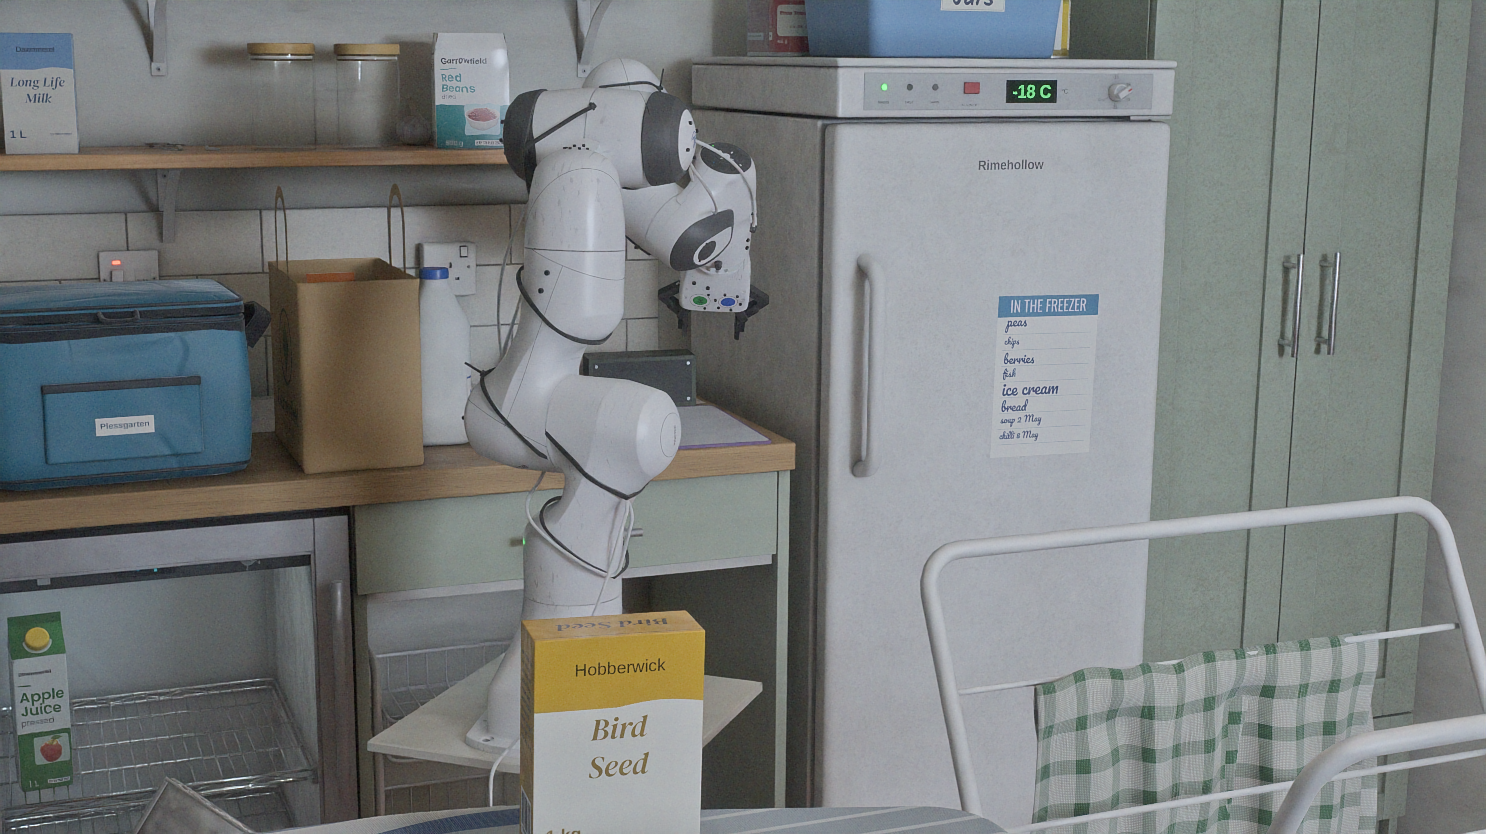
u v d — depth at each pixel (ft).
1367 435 10.337
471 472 8.076
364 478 7.903
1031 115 8.685
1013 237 8.754
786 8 9.444
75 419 7.509
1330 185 9.898
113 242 9.193
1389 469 10.441
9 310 7.361
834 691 8.846
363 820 4.479
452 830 4.445
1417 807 11.145
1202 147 9.584
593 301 6.475
